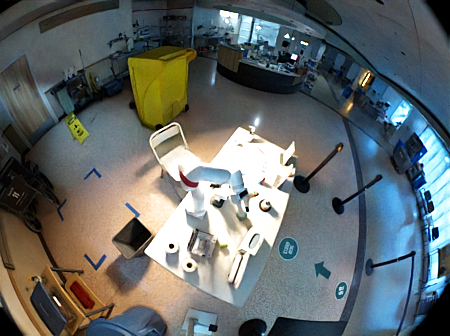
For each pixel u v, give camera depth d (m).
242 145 1.479
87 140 2.159
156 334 0.496
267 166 1.350
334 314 0.815
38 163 1.607
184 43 5.252
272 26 6.448
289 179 1.290
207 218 0.999
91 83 2.636
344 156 2.804
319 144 2.890
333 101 5.124
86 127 2.359
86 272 0.965
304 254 1.473
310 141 2.894
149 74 1.624
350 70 10.292
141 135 2.385
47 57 1.268
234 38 8.234
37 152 1.738
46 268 0.462
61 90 1.804
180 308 0.997
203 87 3.689
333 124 3.672
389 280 0.828
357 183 2.329
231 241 0.914
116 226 1.439
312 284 1.196
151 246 0.818
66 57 1.741
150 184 1.867
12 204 0.530
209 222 0.983
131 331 0.402
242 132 1.602
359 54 5.115
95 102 2.932
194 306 1.035
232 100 3.420
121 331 0.367
